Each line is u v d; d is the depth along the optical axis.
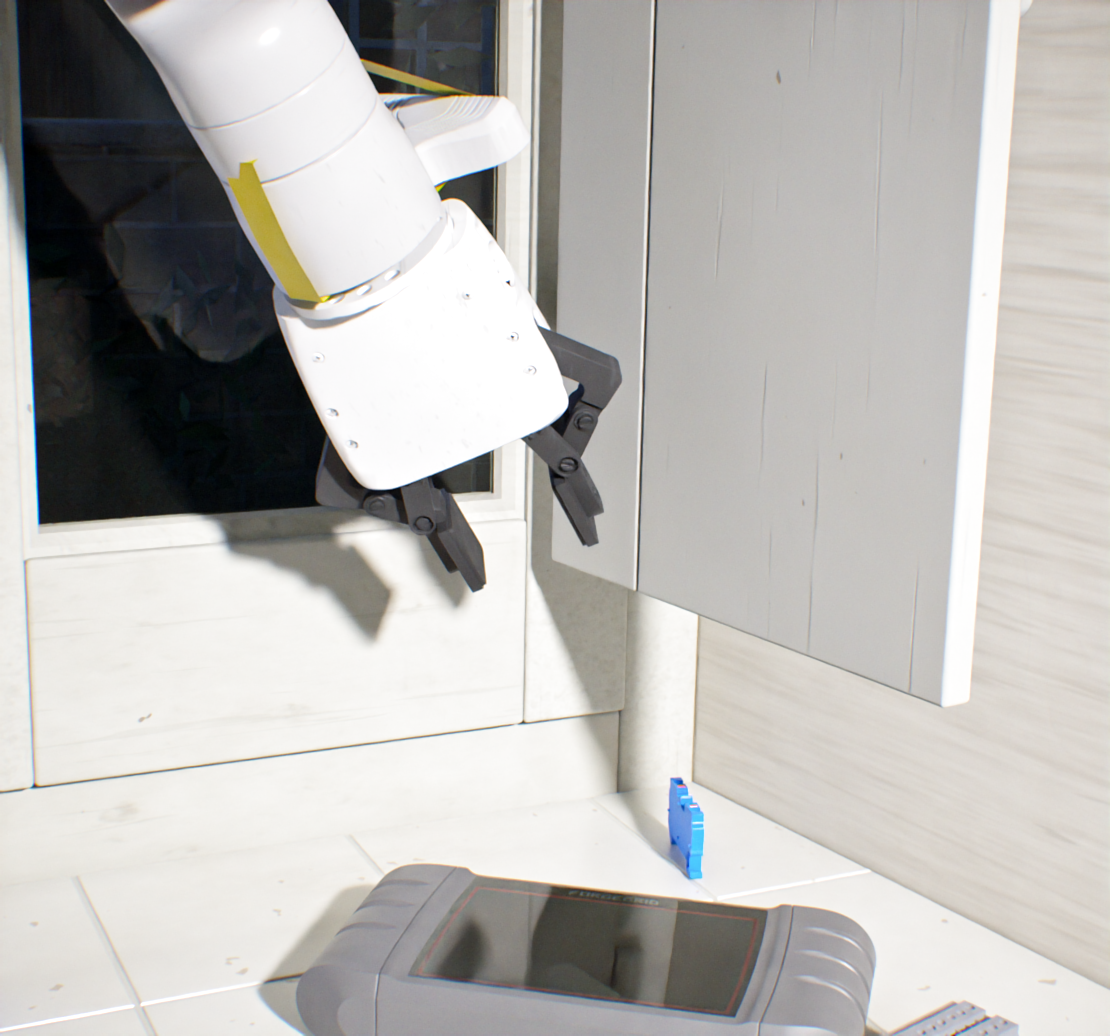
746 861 0.988
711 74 0.836
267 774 0.984
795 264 0.804
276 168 0.699
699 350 0.864
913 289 0.749
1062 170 0.831
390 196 0.720
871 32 0.752
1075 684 0.857
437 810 1.032
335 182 0.706
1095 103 0.812
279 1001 0.825
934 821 0.942
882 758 0.968
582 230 0.929
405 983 0.767
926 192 0.737
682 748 1.093
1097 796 0.854
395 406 0.781
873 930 0.910
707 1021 0.742
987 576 0.894
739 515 0.854
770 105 0.806
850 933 0.823
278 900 0.926
